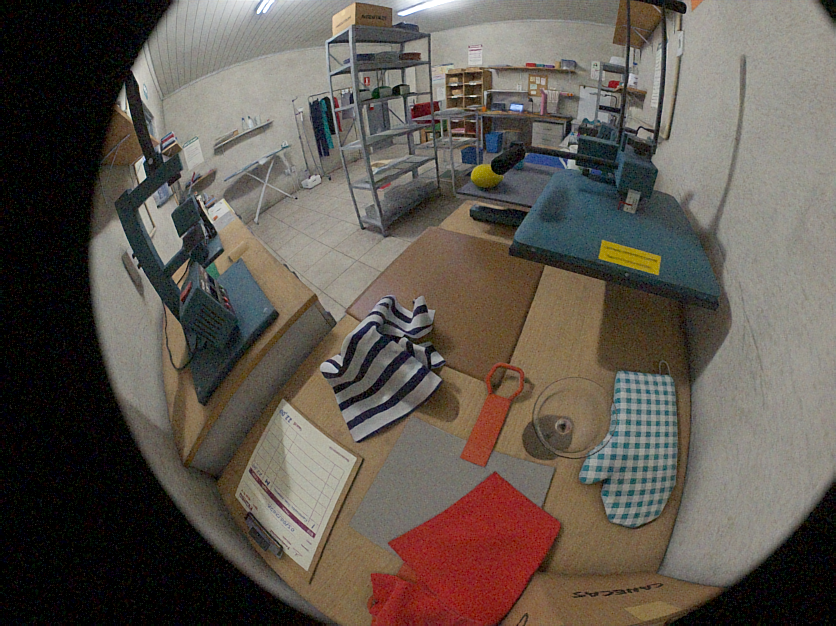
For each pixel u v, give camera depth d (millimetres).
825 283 73
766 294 190
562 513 184
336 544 92
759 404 126
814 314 83
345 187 3062
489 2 2060
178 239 644
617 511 160
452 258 627
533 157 1387
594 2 1671
